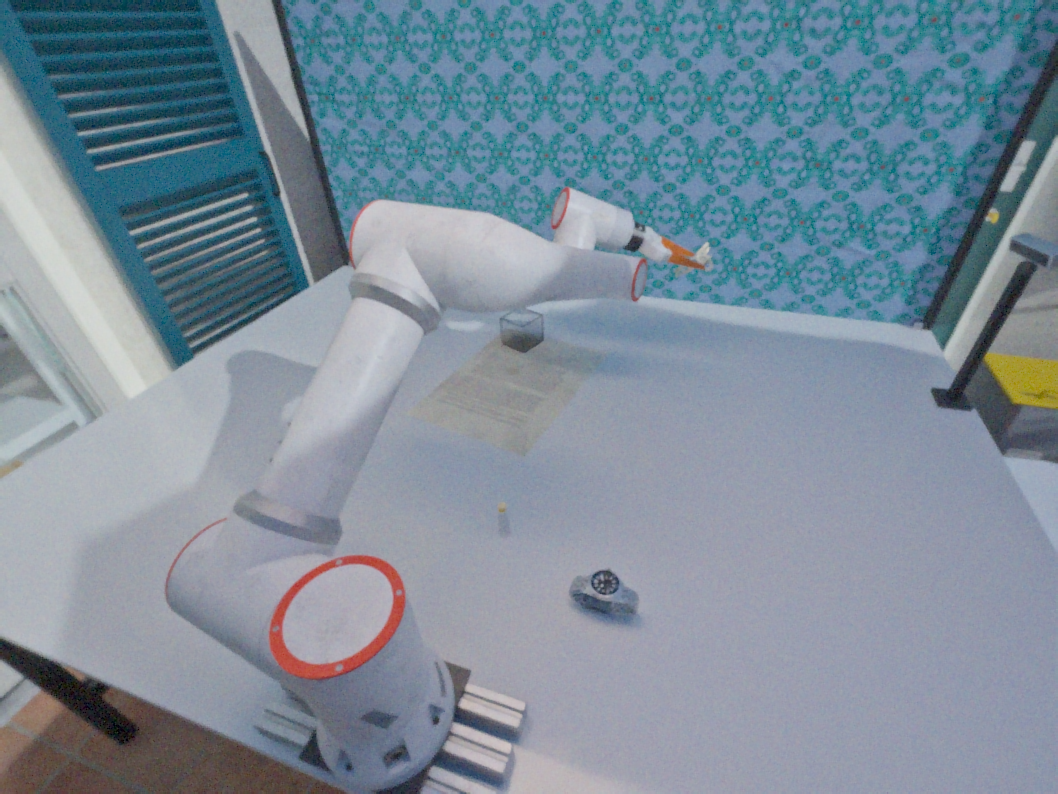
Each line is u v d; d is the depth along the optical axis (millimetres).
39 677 1024
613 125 1255
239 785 1158
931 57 1003
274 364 1253
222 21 1344
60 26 1059
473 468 936
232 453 991
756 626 677
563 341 1298
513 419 1048
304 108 1468
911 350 1211
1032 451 1552
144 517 866
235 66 1399
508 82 1273
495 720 569
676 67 1145
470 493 886
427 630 687
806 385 1111
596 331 1334
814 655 644
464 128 1375
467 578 750
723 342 1268
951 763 547
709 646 657
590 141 1293
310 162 1851
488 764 534
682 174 1269
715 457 939
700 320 1364
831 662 636
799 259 1298
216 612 475
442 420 1053
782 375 1144
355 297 585
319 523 525
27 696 1327
